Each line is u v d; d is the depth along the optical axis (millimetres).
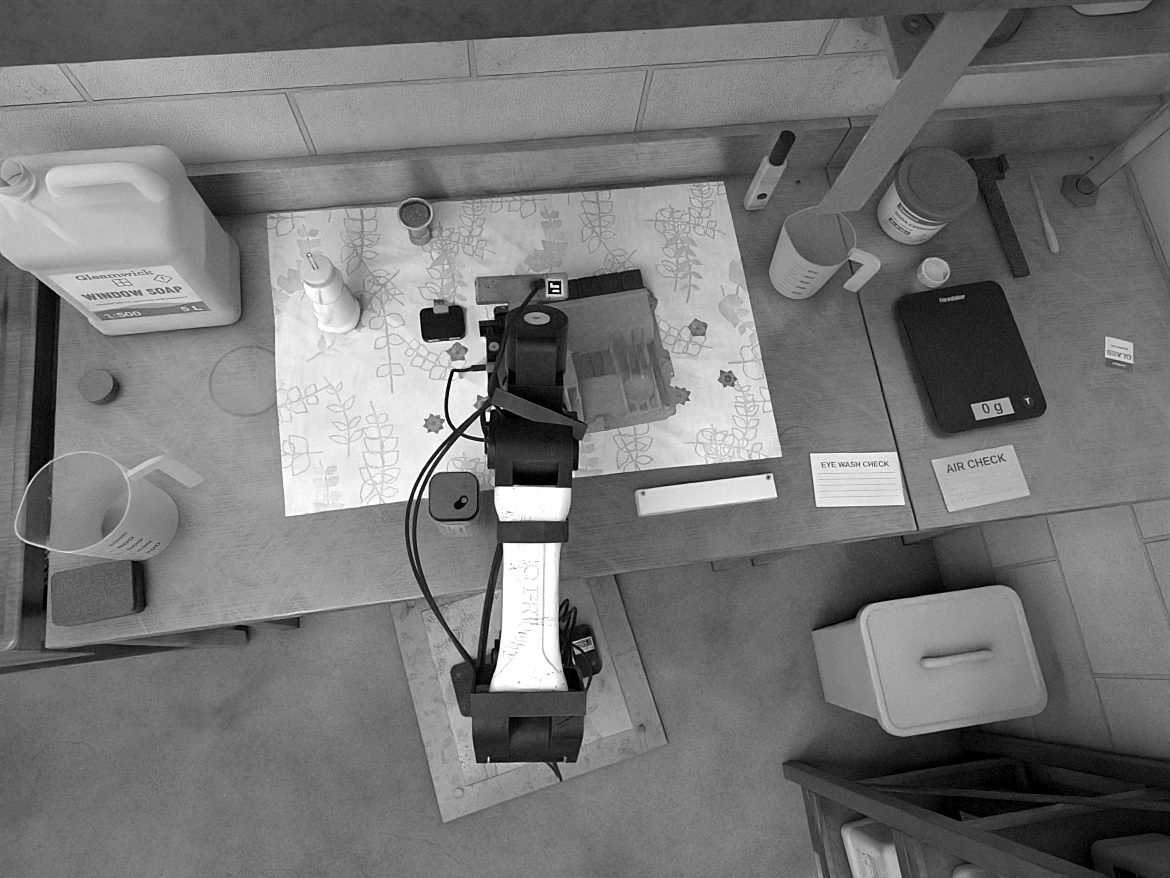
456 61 948
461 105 1023
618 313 1104
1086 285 1224
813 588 1967
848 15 242
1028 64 831
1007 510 1111
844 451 1118
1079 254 1239
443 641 1088
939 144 1230
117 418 1054
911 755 1872
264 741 1777
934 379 1140
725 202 1217
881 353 1165
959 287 1186
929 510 1103
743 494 1066
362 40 225
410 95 992
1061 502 1121
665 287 1168
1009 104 1189
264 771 1760
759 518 1081
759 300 1175
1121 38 848
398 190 1148
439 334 1106
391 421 1080
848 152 1216
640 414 1100
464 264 1154
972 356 1155
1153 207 1254
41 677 1779
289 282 1126
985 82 1129
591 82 1016
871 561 1997
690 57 997
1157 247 1255
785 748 1856
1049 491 1124
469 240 1166
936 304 1175
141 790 1731
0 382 1060
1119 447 1151
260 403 1074
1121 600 1413
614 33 940
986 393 1140
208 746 1765
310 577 1015
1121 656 1428
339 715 1804
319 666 1830
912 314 1167
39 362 1082
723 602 1941
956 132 1205
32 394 1057
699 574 1956
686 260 1184
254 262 1131
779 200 1226
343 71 937
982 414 1130
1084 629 1514
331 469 1055
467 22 224
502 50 941
